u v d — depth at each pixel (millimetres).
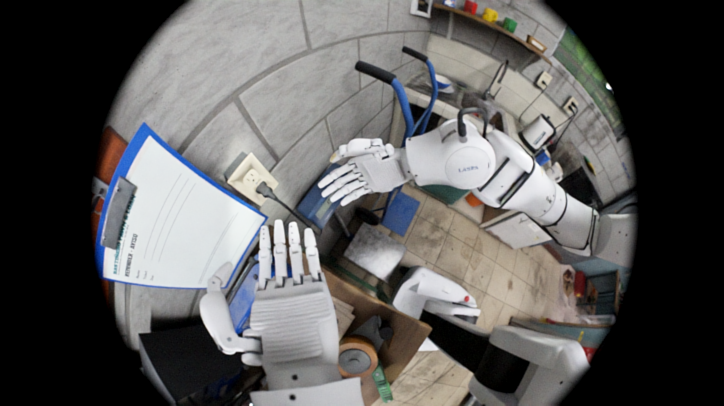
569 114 306
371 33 294
